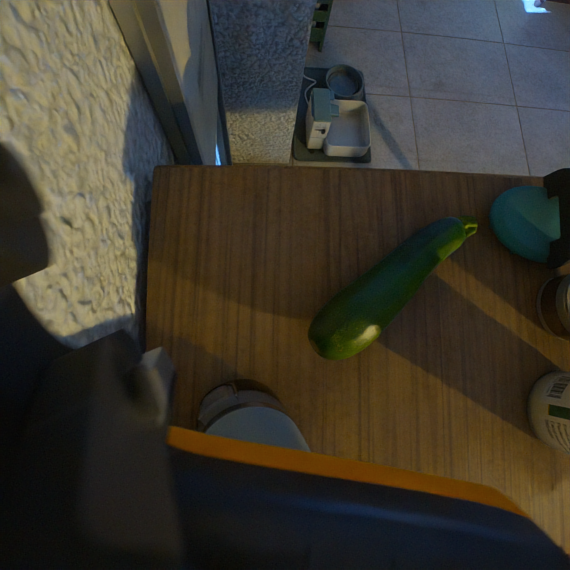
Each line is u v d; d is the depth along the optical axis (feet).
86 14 0.666
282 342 0.986
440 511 0.194
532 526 0.189
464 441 0.987
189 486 0.181
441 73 4.407
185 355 0.955
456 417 0.997
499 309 1.066
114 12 0.780
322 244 1.045
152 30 0.857
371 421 0.973
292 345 0.988
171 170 1.040
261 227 1.036
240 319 0.986
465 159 4.218
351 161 4.034
